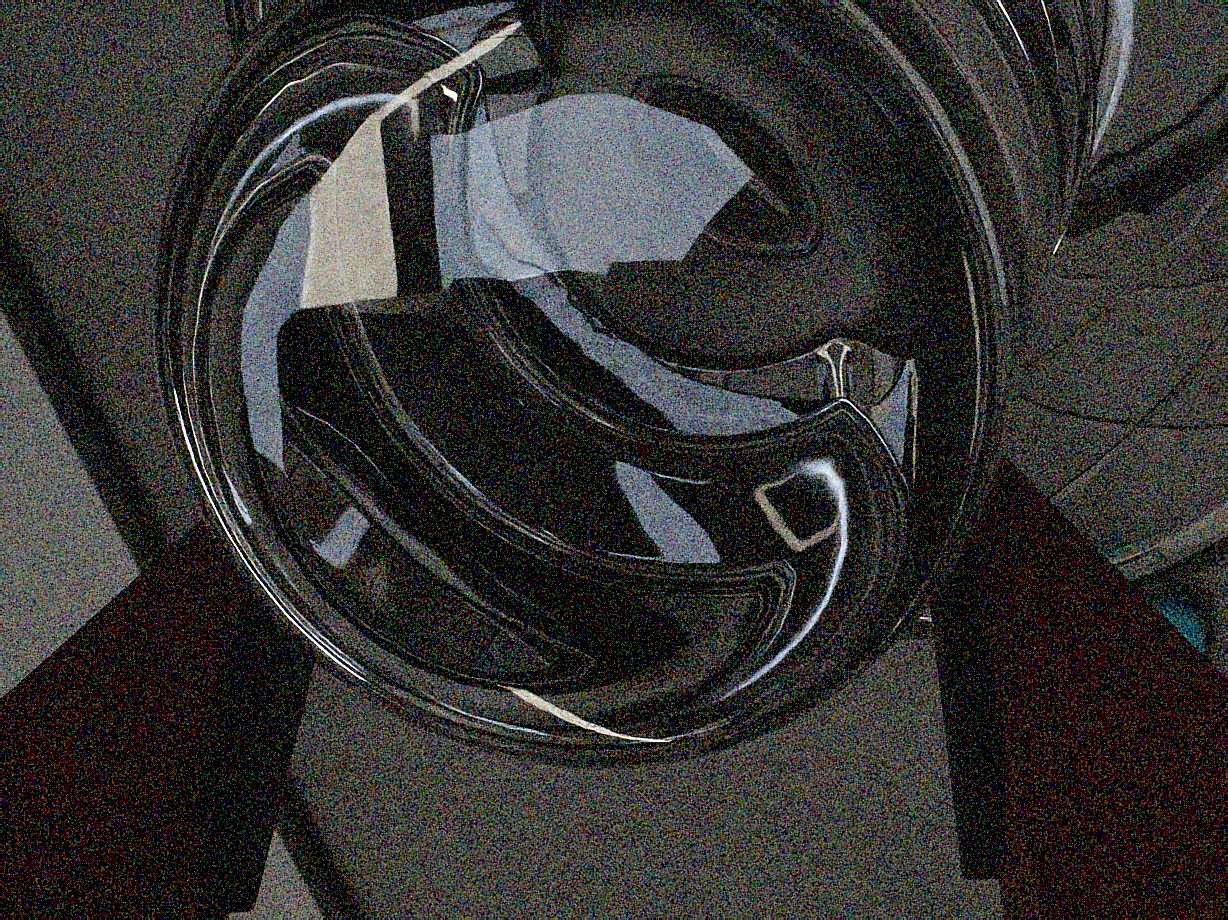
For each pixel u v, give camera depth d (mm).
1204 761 127
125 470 536
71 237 503
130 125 491
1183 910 116
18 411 511
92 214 501
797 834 616
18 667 541
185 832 128
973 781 133
